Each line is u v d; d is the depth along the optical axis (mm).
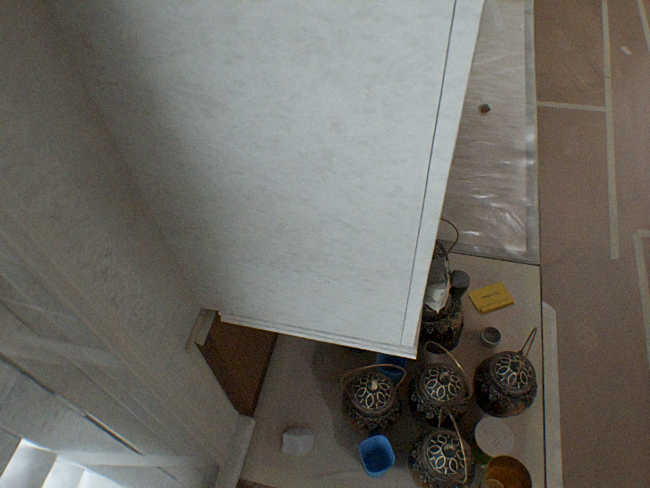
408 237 512
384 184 457
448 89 363
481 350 1183
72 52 417
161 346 632
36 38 383
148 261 597
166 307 660
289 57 371
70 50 415
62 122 423
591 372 2059
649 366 2059
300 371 1178
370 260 561
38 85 392
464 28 324
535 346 1181
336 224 522
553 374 1217
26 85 380
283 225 546
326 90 388
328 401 1131
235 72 394
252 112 424
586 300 2258
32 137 370
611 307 2230
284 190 497
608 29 3522
